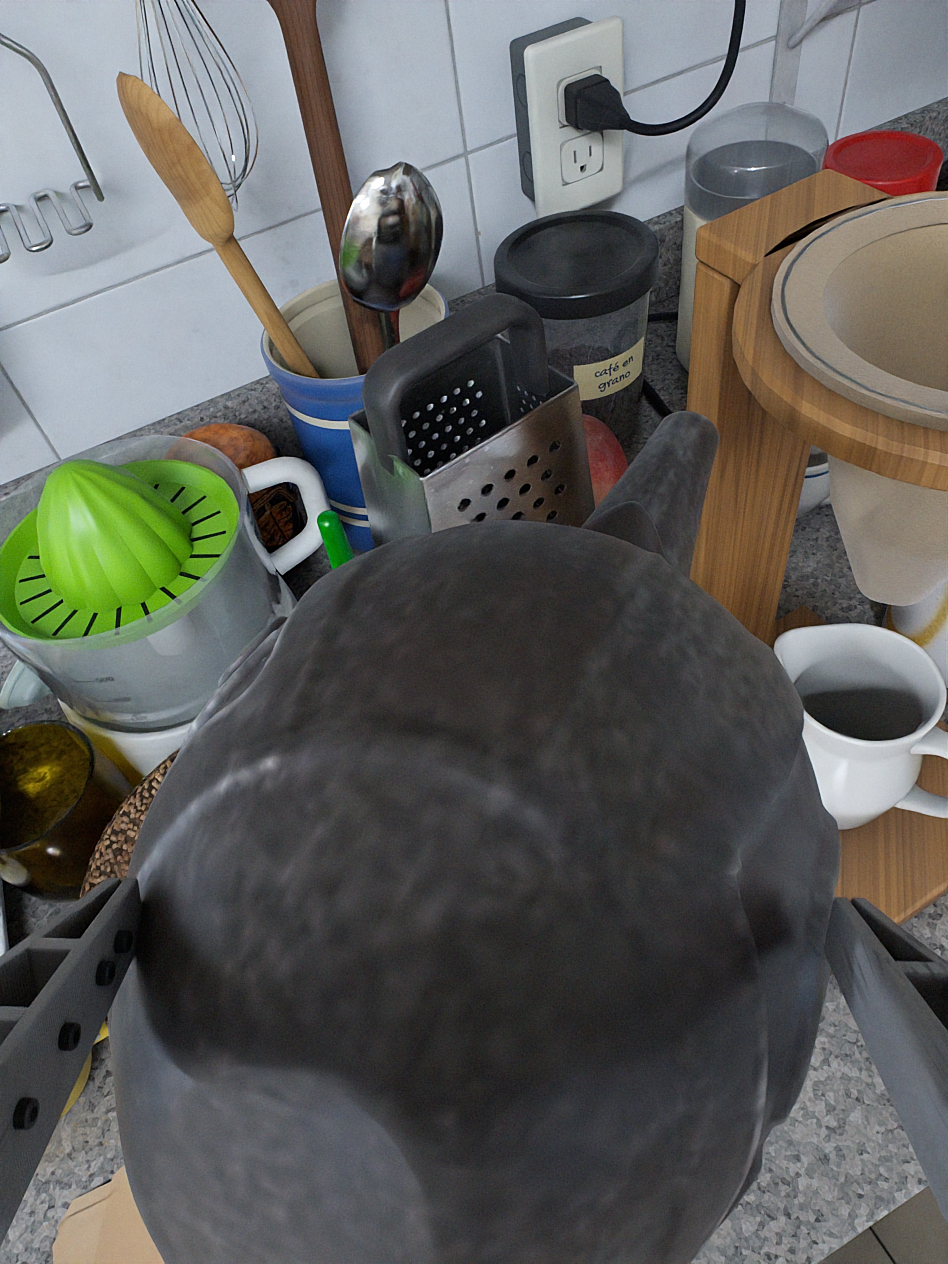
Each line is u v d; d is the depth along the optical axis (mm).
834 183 310
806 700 466
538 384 420
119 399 639
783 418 251
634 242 593
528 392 447
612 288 559
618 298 566
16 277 556
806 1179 375
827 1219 365
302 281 642
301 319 589
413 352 372
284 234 614
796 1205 370
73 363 607
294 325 586
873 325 302
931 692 397
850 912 114
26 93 496
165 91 526
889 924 112
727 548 418
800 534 596
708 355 333
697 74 676
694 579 426
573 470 436
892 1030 101
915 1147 95
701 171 630
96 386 625
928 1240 1068
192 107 538
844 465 287
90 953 104
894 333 306
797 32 673
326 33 544
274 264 625
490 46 593
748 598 460
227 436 596
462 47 585
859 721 466
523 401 458
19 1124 87
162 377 642
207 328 633
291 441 705
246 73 539
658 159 710
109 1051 448
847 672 443
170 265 594
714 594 440
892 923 112
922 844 439
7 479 640
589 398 628
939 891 425
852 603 555
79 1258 390
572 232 612
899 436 229
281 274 632
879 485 279
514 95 617
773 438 378
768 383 251
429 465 467
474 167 644
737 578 441
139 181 551
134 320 606
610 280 564
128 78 389
